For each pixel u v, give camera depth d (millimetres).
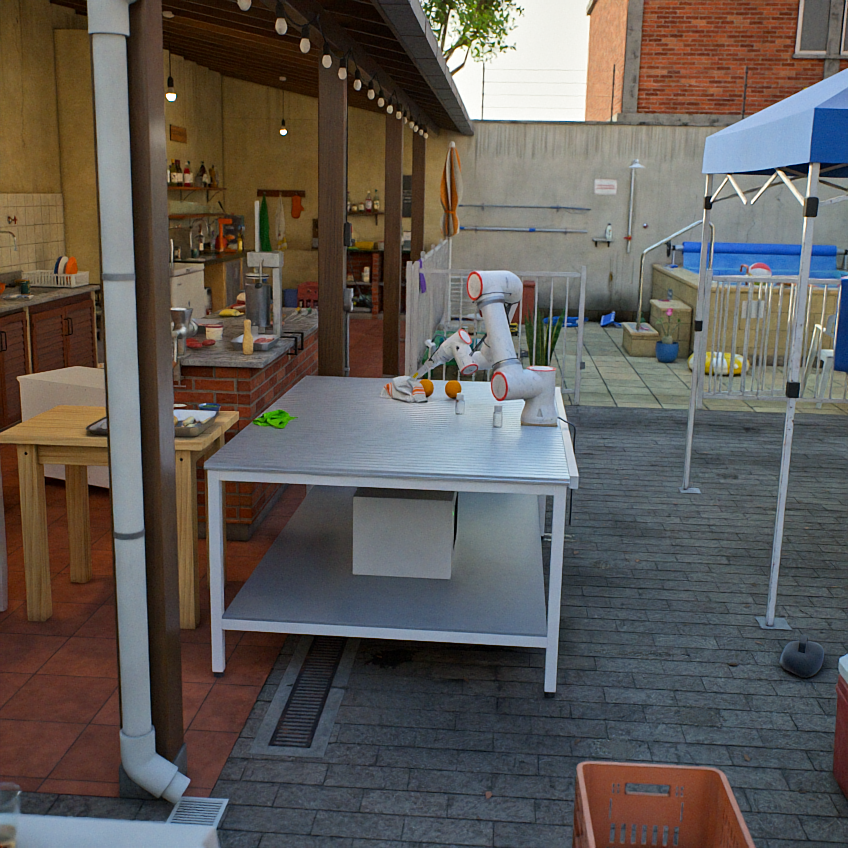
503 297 4183
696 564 4928
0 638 3961
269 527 5328
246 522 5052
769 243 13963
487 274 4178
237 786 3017
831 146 3795
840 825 2892
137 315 2651
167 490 2806
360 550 4028
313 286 11890
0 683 3605
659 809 2605
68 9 9101
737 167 4956
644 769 2585
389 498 3973
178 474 3948
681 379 9936
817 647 3867
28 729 3305
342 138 5641
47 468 5895
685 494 6089
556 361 10848
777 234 13931
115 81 2455
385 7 4443
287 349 5394
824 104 3796
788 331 8695
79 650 3873
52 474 5885
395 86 8350
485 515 4830
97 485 5741
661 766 2584
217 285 12362
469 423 4194
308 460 3566
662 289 13287
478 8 15209
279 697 3547
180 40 9749
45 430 4007
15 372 7019
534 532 4602
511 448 3797
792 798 3017
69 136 8994
